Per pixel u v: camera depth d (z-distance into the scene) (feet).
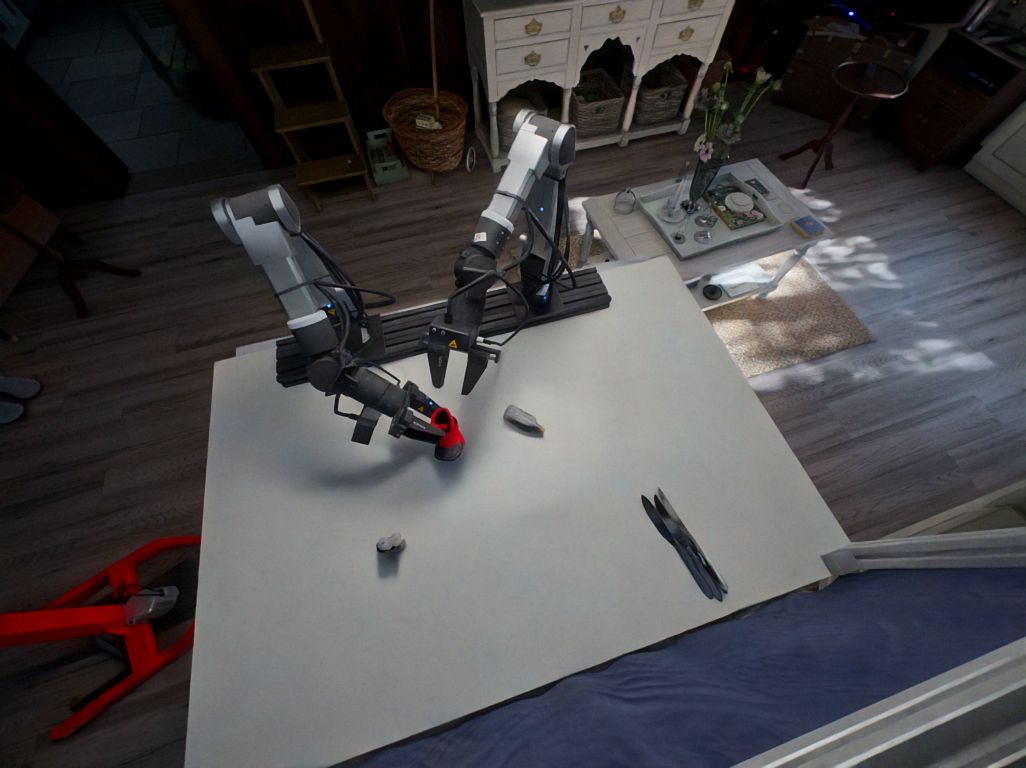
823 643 1.576
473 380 2.273
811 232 5.564
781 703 1.291
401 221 8.088
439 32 7.722
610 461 2.784
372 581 2.428
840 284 7.326
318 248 2.134
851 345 6.642
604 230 5.667
